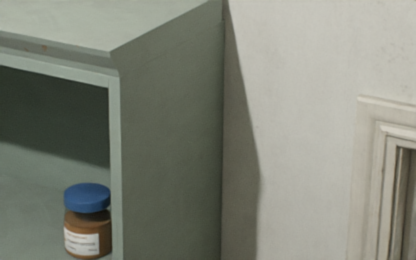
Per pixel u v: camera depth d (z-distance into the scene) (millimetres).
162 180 1656
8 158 2034
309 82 1702
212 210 1830
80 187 1779
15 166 2032
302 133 1738
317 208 1772
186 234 1763
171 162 1670
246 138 1792
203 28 1675
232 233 1870
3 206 1937
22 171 2028
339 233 1768
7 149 2027
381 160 1668
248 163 1807
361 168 1688
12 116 1994
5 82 1974
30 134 1987
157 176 1640
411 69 1613
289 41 1694
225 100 1787
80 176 1964
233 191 1840
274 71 1725
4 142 2025
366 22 1622
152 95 1579
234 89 1771
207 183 1793
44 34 1516
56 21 1569
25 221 1887
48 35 1512
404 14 1590
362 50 1641
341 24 1643
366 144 1670
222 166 1834
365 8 1616
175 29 1599
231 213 1857
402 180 1699
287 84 1721
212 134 1774
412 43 1599
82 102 1905
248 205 1835
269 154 1781
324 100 1700
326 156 1732
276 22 1694
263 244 1847
